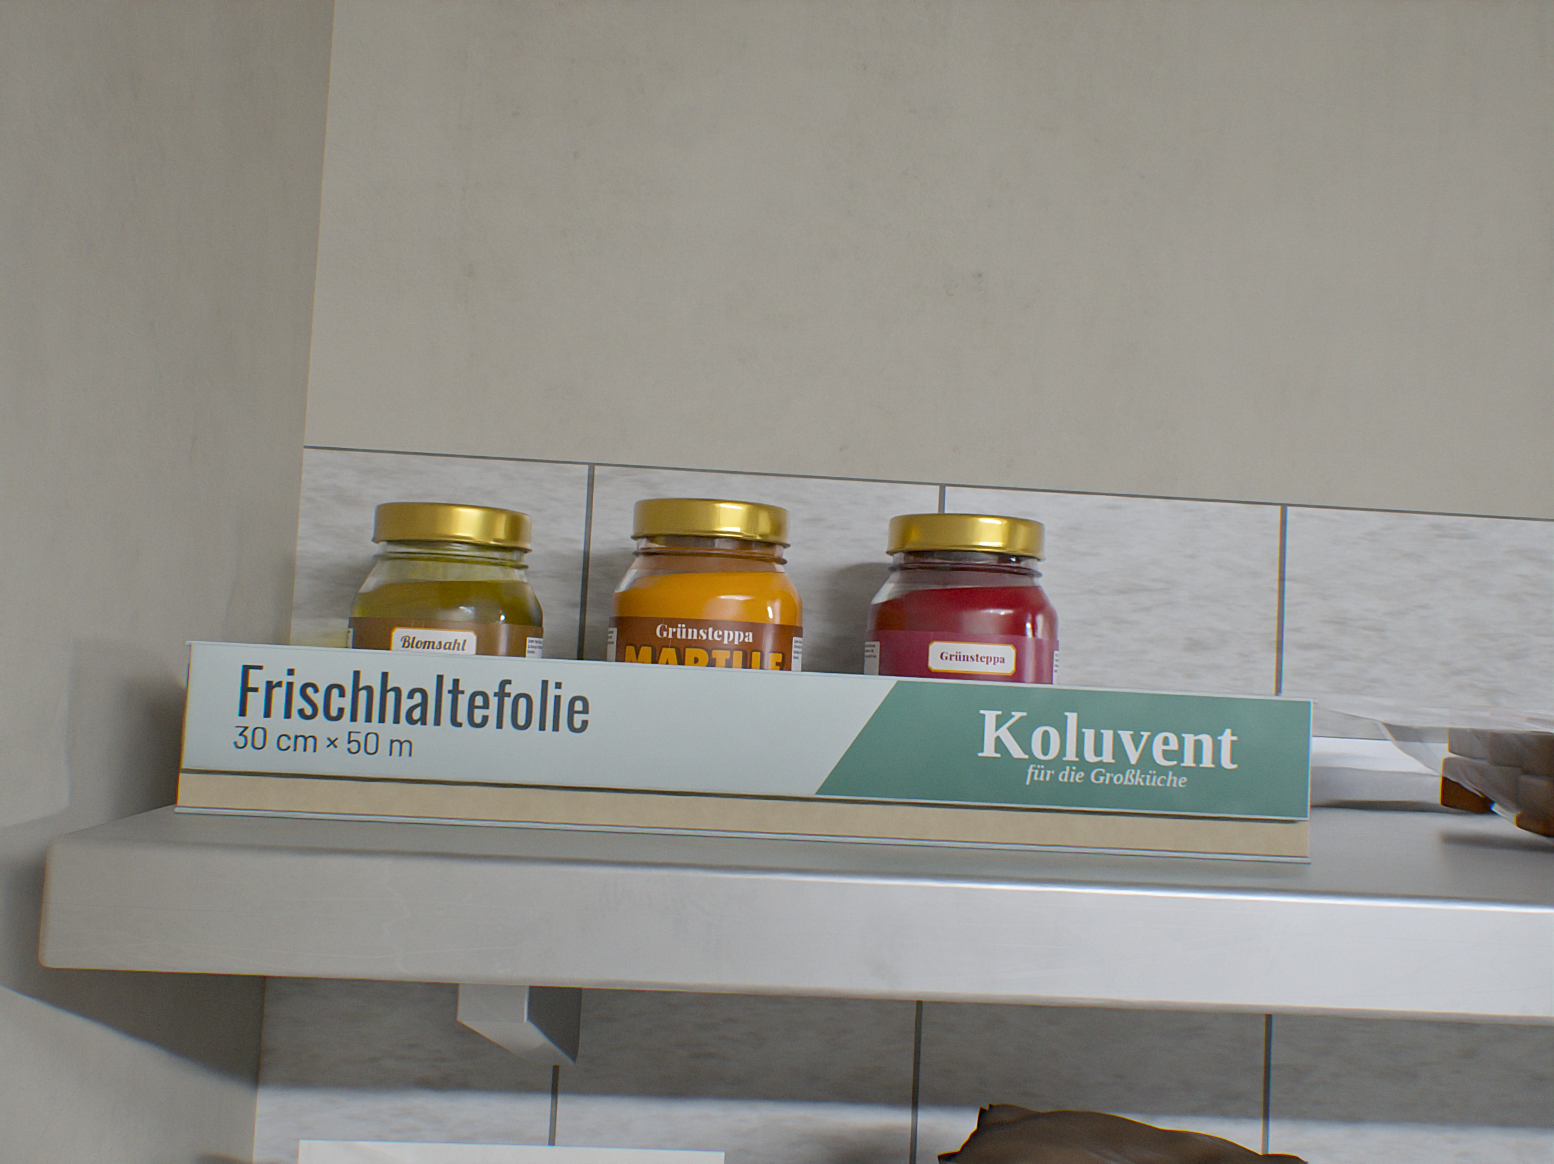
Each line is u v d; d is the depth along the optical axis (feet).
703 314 2.103
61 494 1.274
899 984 1.151
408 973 1.130
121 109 1.359
